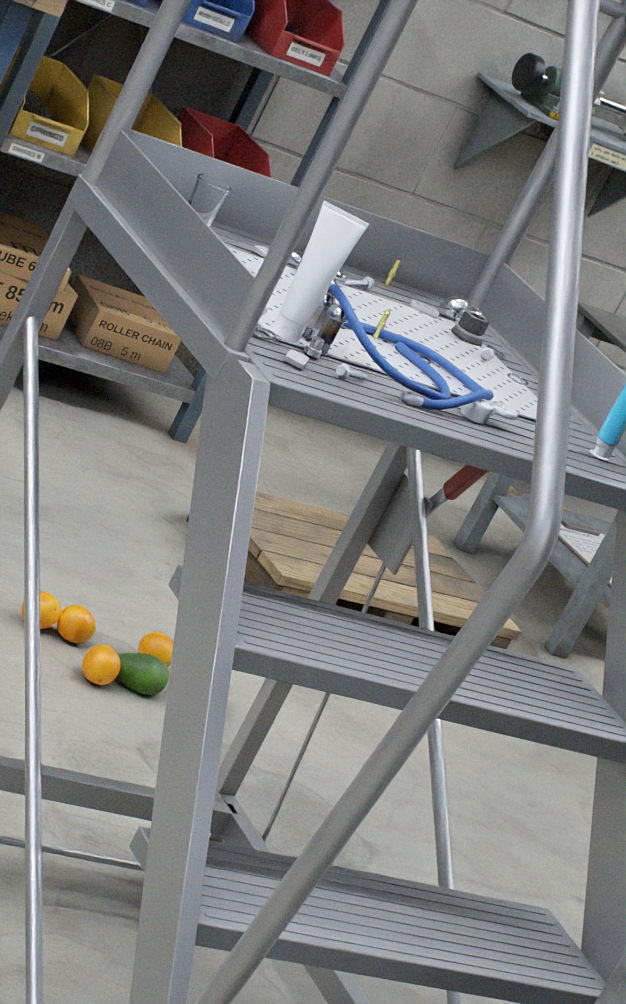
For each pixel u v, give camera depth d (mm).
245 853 3355
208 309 3422
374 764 2896
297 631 3342
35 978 3381
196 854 3157
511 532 6810
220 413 3320
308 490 6404
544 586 6548
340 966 3260
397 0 3215
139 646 5079
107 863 4153
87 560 5424
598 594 6104
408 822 4993
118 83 6131
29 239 6138
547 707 3489
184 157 3799
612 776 3571
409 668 3400
